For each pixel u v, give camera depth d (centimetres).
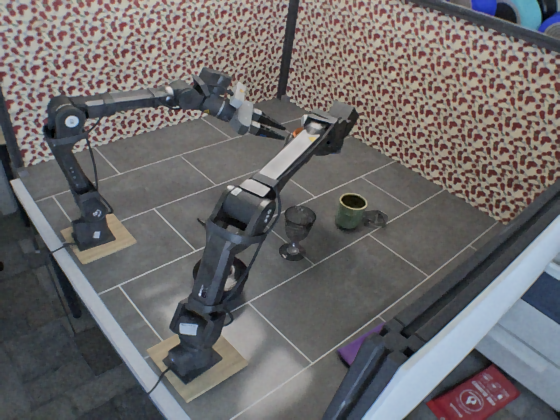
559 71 110.8
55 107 88.2
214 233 73.9
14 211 244.0
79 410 159.2
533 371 177.1
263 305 106.0
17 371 168.2
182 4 142.1
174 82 104.4
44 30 118.4
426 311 31.2
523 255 36.2
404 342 28.1
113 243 115.6
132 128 159.6
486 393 178.6
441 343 29.1
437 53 136.3
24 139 133.9
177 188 139.3
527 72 117.5
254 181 77.8
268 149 163.8
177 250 117.7
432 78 141.4
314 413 84.8
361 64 160.9
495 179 138.4
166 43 147.4
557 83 112.5
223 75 106.7
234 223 81.1
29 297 198.7
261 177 78.1
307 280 114.1
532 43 110.7
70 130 89.3
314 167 157.3
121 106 95.1
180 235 122.4
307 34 174.7
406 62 146.3
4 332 181.7
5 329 183.0
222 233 73.3
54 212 124.0
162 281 108.5
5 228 232.9
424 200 148.3
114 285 105.6
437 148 150.8
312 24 170.5
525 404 179.3
